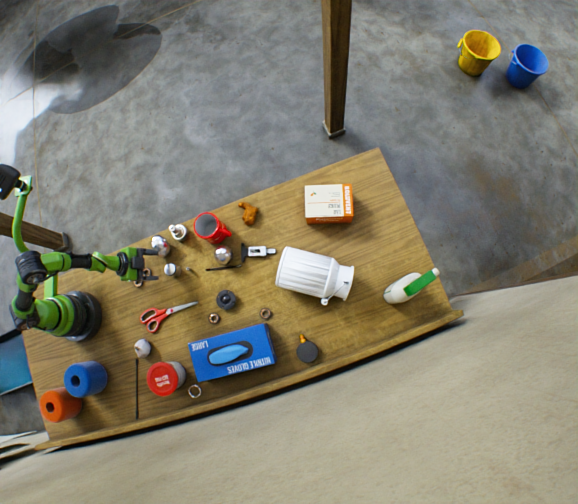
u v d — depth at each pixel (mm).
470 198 1926
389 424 425
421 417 403
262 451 497
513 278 1799
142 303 1108
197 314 1080
